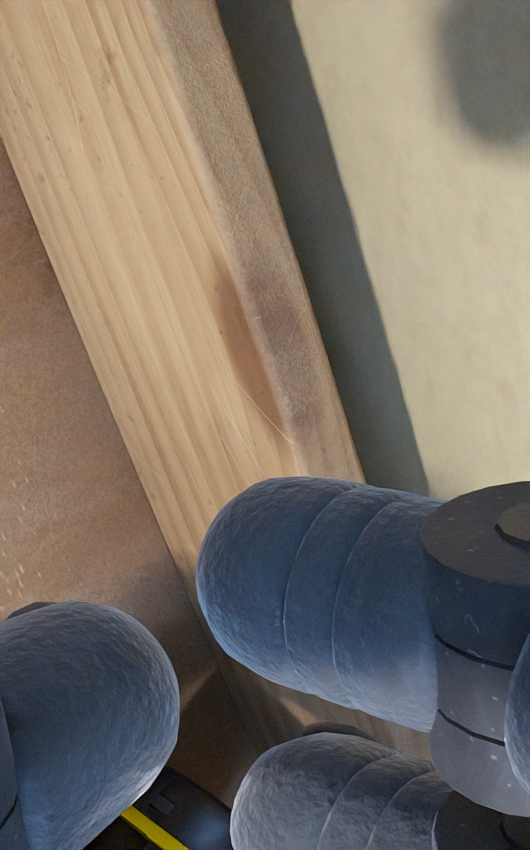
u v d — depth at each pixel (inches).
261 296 9.94
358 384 12.63
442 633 3.43
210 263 9.92
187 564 13.75
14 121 11.15
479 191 9.81
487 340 10.74
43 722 3.97
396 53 9.65
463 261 10.42
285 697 13.74
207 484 12.21
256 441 10.97
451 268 10.59
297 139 11.20
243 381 10.56
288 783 4.39
